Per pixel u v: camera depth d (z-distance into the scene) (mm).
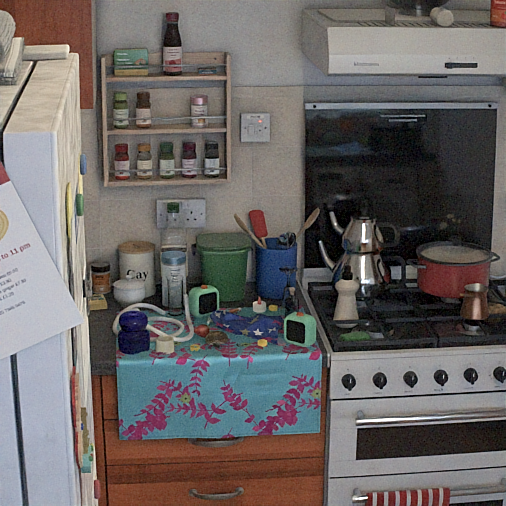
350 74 3025
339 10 3317
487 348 3156
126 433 3112
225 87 3432
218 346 3127
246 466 3212
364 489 3240
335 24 3059
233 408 3118
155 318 3318
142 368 3059
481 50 3036
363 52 3003
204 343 3167
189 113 3473
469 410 3197
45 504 1277
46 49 1611
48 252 1189
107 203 3532
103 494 3195
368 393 3154
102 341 3177
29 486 1269
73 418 1280
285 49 3451
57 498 1276
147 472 3187
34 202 1171
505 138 3597
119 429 3107
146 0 3364
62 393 1238
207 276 3447
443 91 3531
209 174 3481
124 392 3075
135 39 3396
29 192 1168
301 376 3113
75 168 1521
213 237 3490
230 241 3453
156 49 3412
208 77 3370
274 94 3482
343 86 3495
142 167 3453
